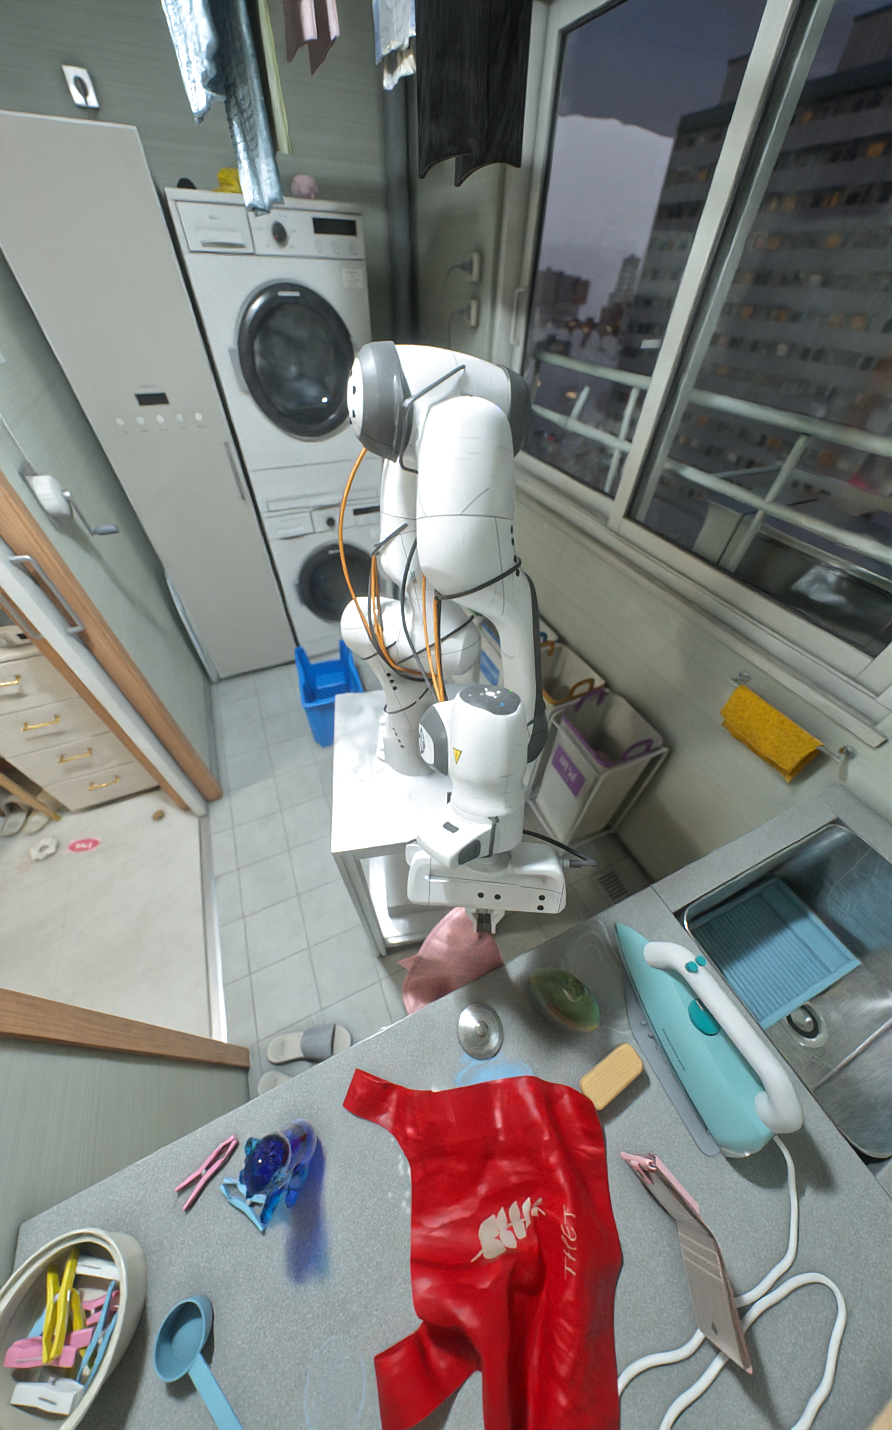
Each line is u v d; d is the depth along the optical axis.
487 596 0.456
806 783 0.997
